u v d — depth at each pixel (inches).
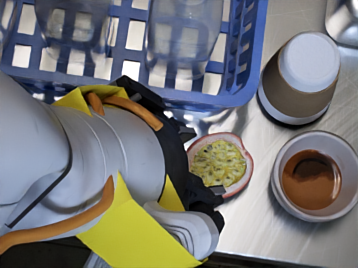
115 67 29.60
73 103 18.07
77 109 18.03
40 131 13.60
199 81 29.72
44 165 13.83
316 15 30.66
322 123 29.90
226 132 28.47
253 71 26.19
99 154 16.97
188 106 29.18
